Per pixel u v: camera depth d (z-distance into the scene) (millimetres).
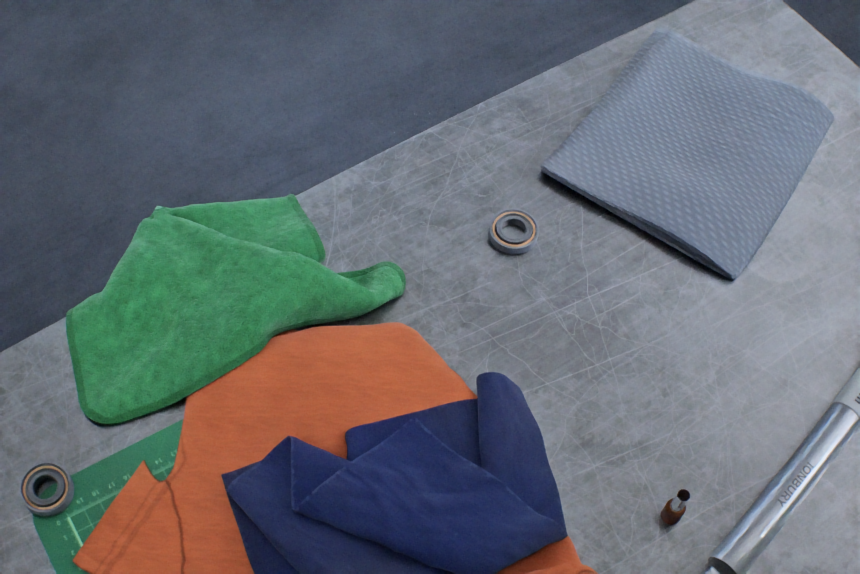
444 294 658
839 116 750
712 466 600
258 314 609
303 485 565
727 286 666
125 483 582
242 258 632
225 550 558
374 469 568
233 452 592
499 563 536
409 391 600
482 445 579
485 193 701
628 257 676
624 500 588
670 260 676
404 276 657
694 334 647
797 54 783
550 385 626
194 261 648
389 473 569
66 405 610
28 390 614
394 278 650
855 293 666
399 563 546
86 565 553
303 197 695
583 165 707
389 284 645
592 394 623
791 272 673
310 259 628
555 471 597
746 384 629
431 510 556
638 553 571
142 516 569
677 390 626
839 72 774
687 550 572
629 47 778
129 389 607
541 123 735
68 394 614
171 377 610
